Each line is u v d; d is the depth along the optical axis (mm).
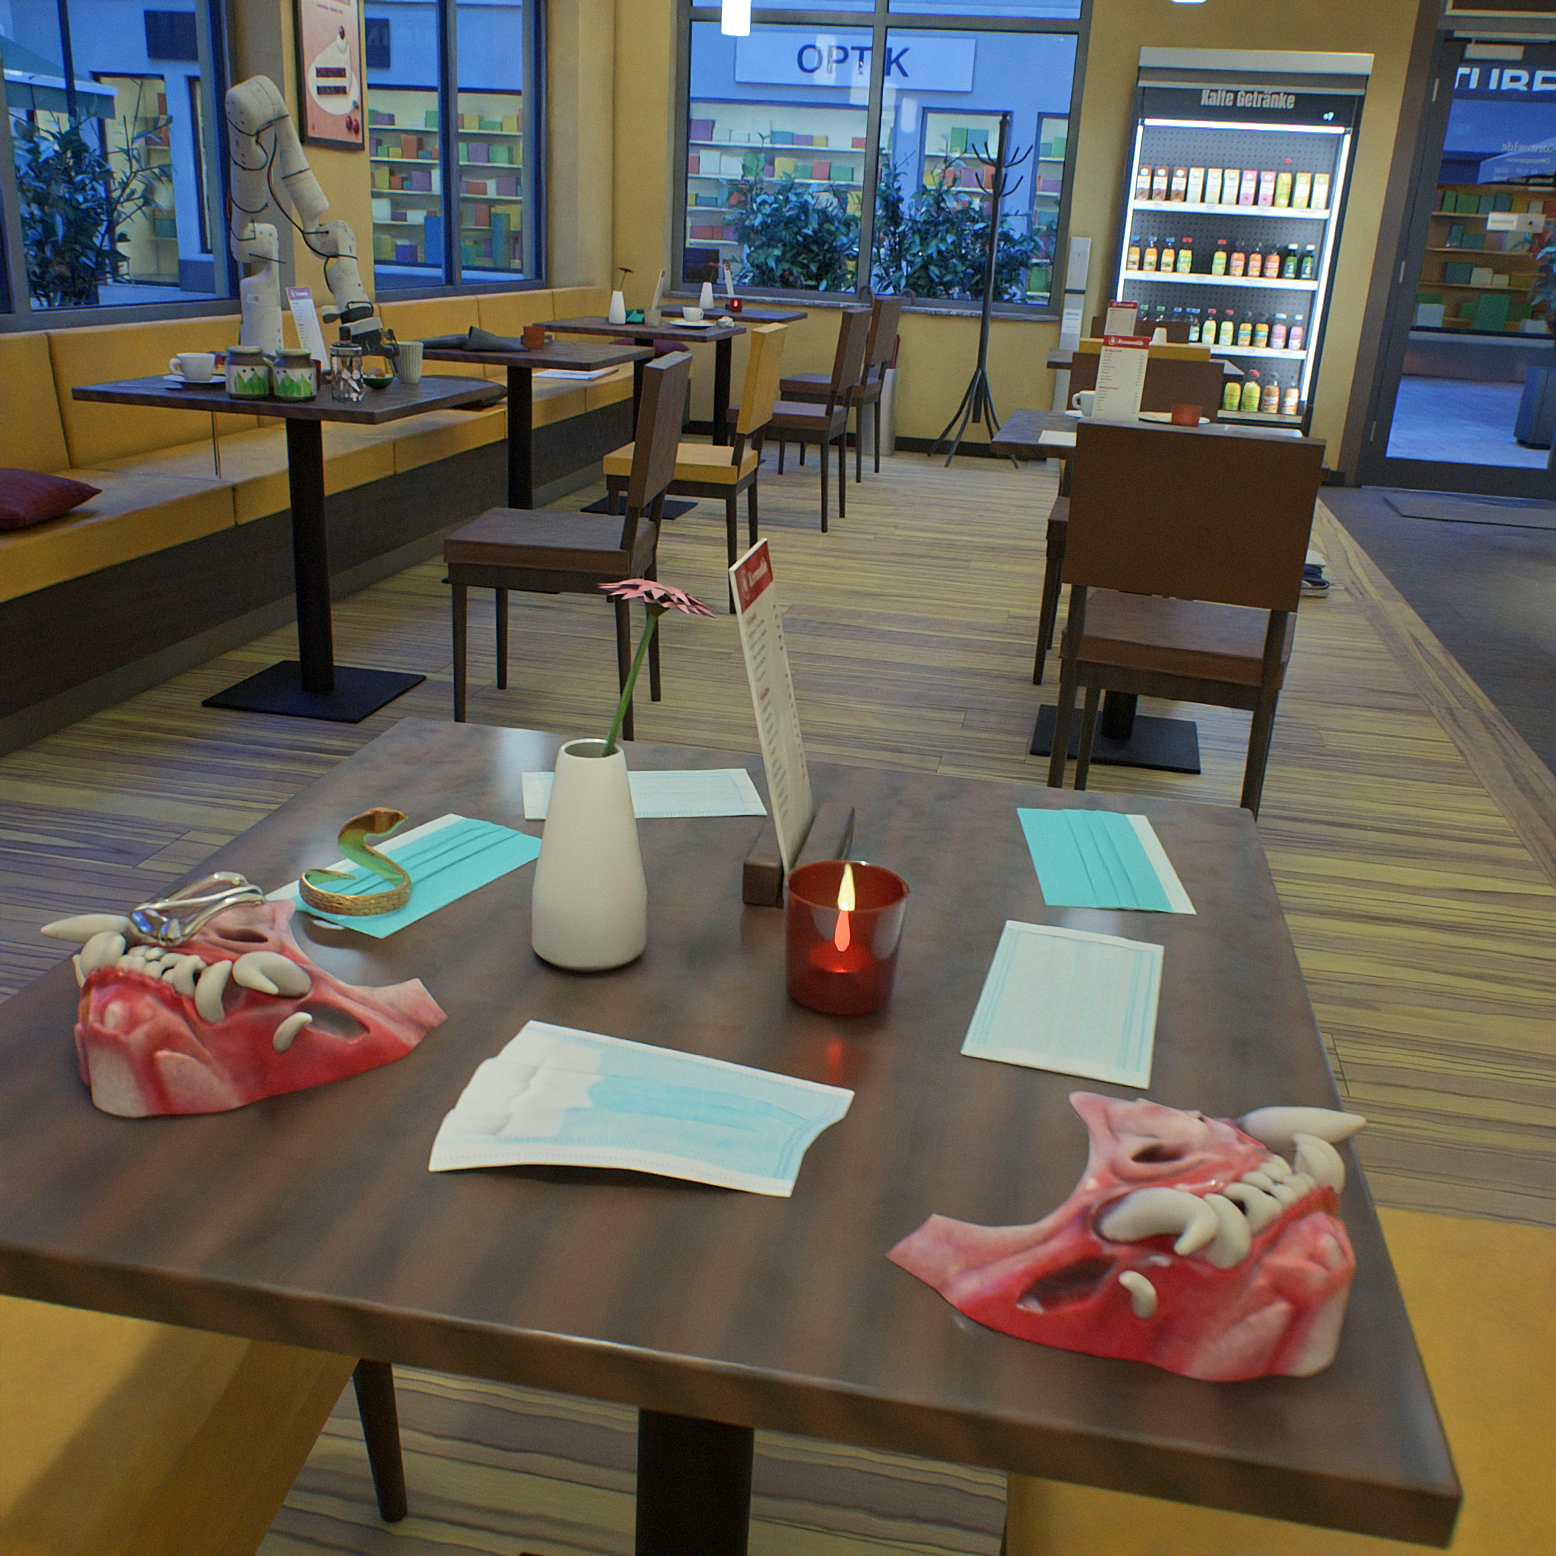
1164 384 4257
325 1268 614
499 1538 1401
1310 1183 598
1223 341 7769
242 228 3587
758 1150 703
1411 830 3273
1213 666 2791
